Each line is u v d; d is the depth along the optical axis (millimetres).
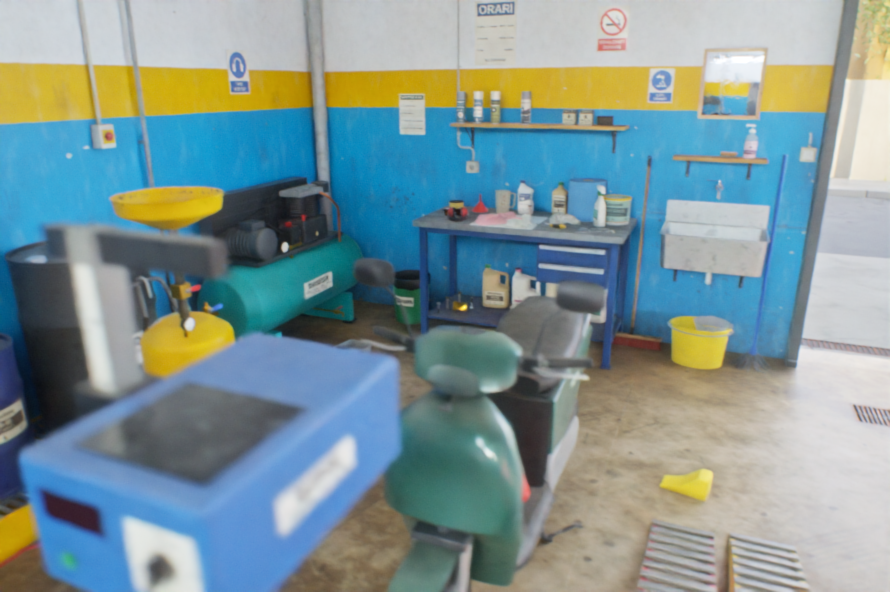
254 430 829
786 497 2817
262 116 4521
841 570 2381
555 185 4537
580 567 2416
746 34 3816
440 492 1772
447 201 4899
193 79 3894
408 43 4659
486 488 1725
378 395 1020
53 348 2796
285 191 4425
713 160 3942
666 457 3135
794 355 4107
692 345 4089
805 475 2976
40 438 3058
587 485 2919
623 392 3810
